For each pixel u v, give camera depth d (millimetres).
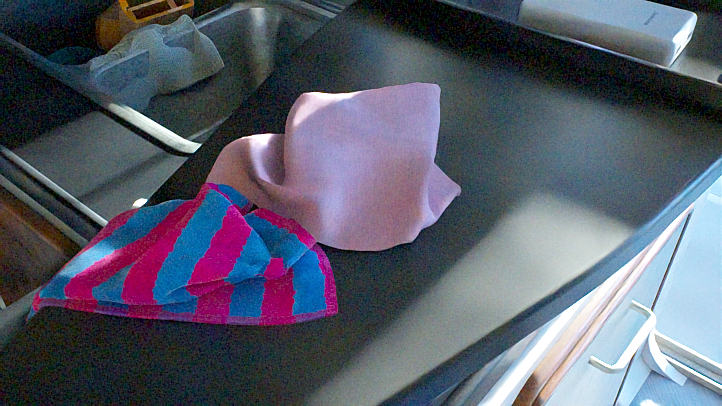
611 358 948
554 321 703
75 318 409
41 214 853
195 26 1080
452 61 639
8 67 965
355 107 542
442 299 420
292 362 385
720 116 571
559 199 491
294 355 389
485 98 591
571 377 763
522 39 642
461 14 667
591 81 612
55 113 879
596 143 542
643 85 595
